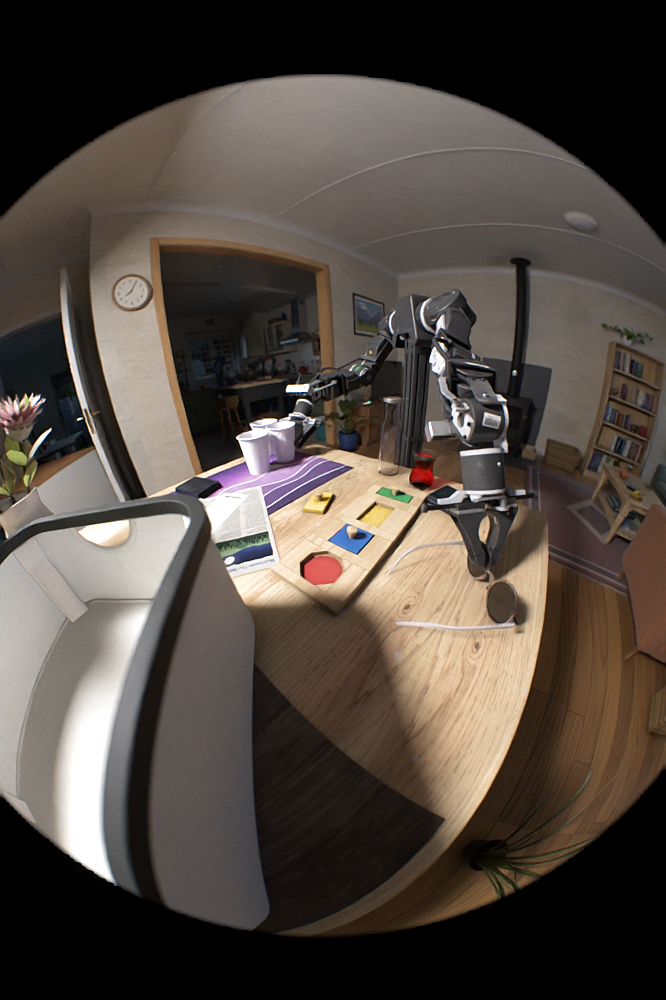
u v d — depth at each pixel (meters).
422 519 0.426
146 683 0.067
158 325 1.227
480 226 1.099
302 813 0.101
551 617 0.852
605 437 1.856
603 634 0.661
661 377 0.822
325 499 0.491
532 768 0.354
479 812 0.294
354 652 0.233
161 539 0.222
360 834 0.082
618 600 0.766
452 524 0.406
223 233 1.158
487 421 0.237
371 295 2.599
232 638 0.179
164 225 0.838
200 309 3.680
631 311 0.819
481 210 0.856
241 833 0.066
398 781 0.121
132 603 0.265
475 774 0.109
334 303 2.253
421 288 2.701
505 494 0.274
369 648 0.235
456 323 0.376
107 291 0.865
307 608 0.286
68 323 0.717
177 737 0.074
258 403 5.361
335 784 0.123
